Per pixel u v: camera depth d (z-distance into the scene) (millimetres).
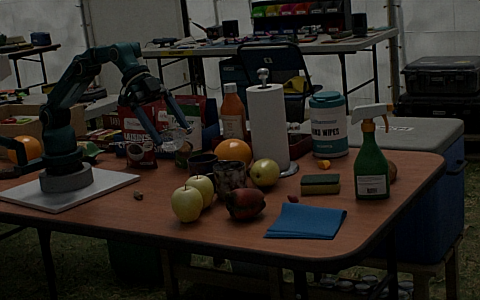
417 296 2264
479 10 4621
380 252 2324
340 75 5285
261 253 1415
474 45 4700
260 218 1594
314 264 1354
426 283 2251
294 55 4218
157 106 2197
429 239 2219
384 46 5037
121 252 3092
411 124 2420
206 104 2289
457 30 4733
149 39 6177
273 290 2577
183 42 5457
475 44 4695
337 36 4539
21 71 7191
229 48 4774
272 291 2581
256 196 1577
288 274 2975
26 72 7155
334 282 2595
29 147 2247
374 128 1597
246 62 4413
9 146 1844
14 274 3294
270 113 1842
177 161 2066
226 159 1892
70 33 6670
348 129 2448
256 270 2795
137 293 2958
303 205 1563
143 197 1835
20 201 1878
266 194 1750
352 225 1494
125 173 2021
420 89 4349
